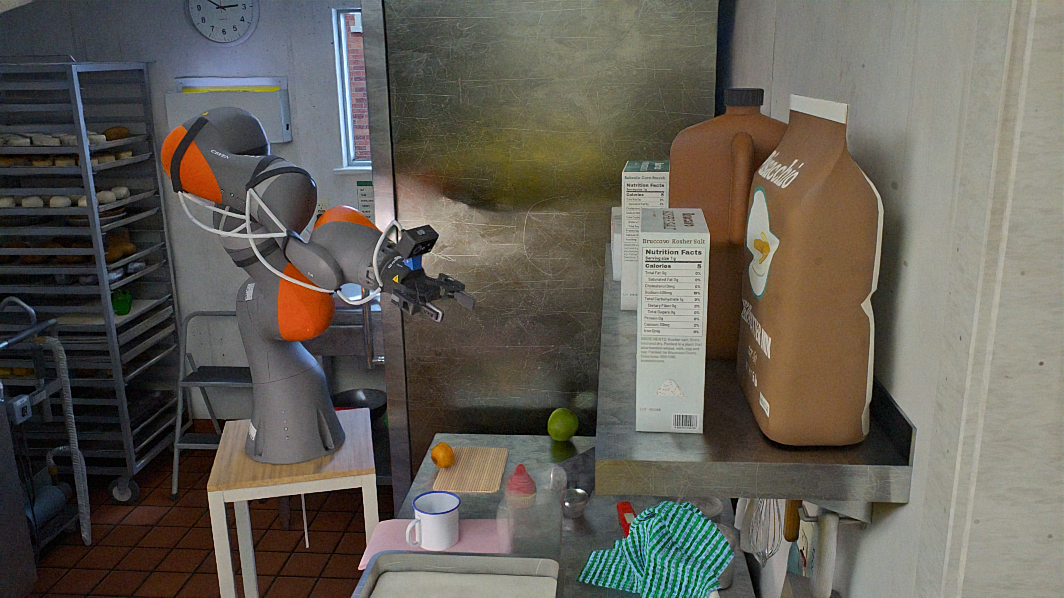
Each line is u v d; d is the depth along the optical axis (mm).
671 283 788
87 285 3501
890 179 821
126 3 3624
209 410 3921
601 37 1902
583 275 2047
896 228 803
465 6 1910
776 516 1380
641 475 778
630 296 1209
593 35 1903
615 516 1705
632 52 1905
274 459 2084
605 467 779
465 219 2036
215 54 3648
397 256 1652
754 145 987
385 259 1643
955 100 665
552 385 2127
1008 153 567
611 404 895
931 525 676
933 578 671
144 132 3764
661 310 796
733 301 985
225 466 2081
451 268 2071
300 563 3194
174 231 3871
